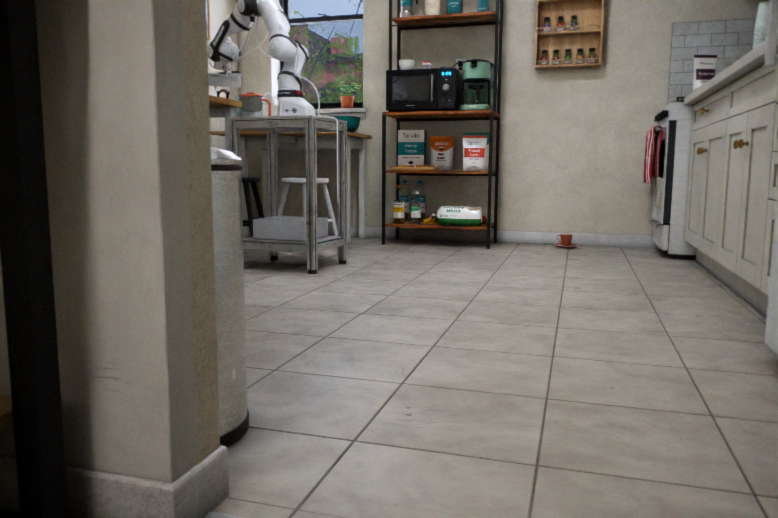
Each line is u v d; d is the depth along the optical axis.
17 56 0.724
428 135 4.493
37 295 0.765
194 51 0.850
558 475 1.042
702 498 0.971
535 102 4.258
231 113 3.675
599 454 1.120
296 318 2.131
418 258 3.603
